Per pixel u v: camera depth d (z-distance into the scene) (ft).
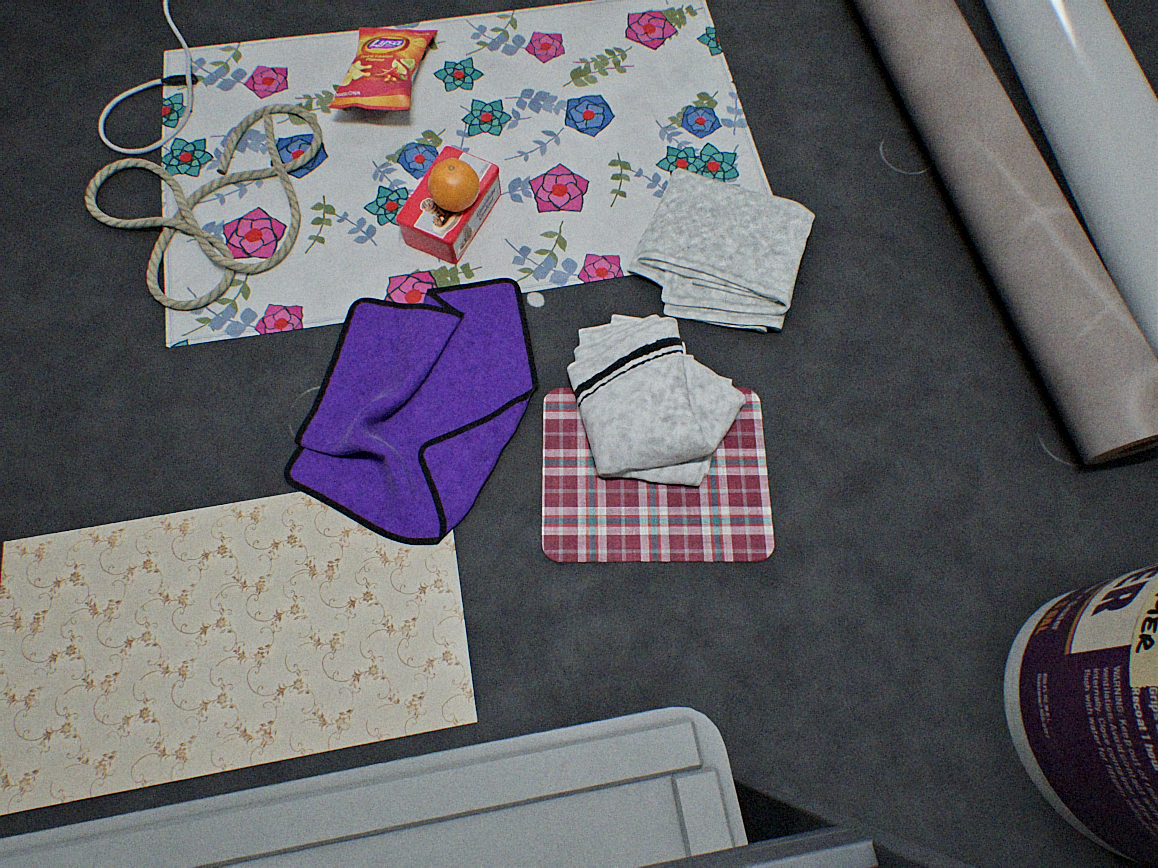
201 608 2.476
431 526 2.567
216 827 1.415
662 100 3.249
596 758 1.459
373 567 2.525
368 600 2.487
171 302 2.844
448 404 2.735
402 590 2.499
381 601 2.486
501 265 2.951
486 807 1.429
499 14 3.420
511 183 3.090
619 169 3.119
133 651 2.427
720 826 1.419
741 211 2.917
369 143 3.159
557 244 2.986
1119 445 2.429
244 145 3.154
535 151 3.148
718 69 3.310
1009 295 2.742
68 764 2.309
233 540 2.556
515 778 1.446
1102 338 2.495
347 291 2.907
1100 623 2.025
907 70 3.050
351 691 2.386
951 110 2.891
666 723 1.488
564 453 2.673
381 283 2.920
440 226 2.822
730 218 2.906
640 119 3.212
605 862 1.411
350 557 2.537
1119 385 2.445
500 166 3.120
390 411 2.665
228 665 2.413
